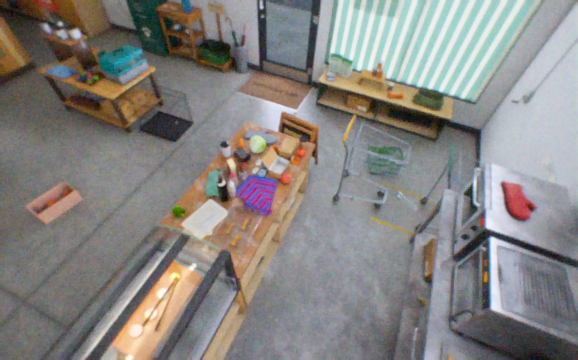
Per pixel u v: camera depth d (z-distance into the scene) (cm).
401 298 275.9
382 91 413.7
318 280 282.7
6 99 429.3
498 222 177.1
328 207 337.3
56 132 391.6
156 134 396.3
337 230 318.7
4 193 326.8
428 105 390.8
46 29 356.7
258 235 210.7
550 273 155.6
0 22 425.3
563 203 189.1
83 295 263.0
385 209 339.7
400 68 407.5
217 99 455.3
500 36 335.7
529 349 155.6
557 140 239.8
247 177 240.8
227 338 237.7
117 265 281.9
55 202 315.8
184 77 488.7
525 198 186.6
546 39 322.7
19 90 444.2
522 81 347.5
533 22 317.0
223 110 439.0
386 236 317.1
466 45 355.7
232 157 257.8
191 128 410.2
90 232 302.2
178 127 408.6
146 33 501.1
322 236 313.1
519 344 156.1
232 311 220.3
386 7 361.9
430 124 419.6
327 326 257.1
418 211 340.3
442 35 358.5
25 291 262.6
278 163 255.9
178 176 354.8
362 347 248.1
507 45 338.9
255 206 224.8
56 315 251.6
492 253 162.0
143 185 343.6
